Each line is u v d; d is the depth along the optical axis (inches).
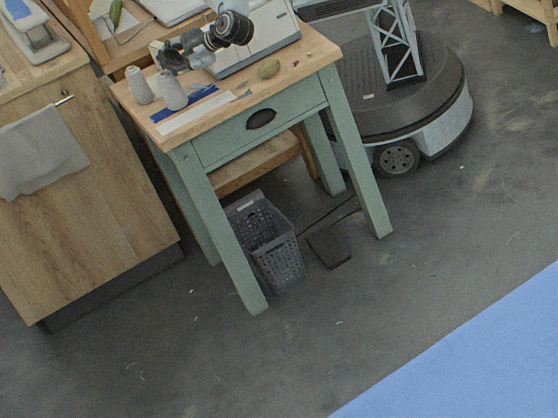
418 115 150.78
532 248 139.30
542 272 83.37
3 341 146.57
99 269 144.59
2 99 127.34
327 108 134.46
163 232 147.80
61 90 130.75
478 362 77.96
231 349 136.37
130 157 140.28
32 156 129.94
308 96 130.79
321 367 130.81
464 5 190.80
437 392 76.60
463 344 79.53
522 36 179.03
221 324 140.30
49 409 134.80
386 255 144.05
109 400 133.87
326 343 133.76
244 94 125.27
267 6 128.60
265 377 131.44
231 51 127.69
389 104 149.61
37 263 139.11
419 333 131.82
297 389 128.86
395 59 156.51
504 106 164.76
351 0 140.51
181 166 124.76
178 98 124.50
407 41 149.23
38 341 145.10
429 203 150.58
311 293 141.33
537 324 79.63
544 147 154.97
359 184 140.78
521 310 80.91
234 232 143.93
